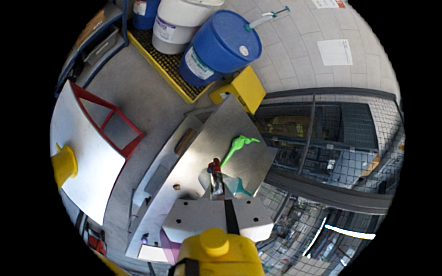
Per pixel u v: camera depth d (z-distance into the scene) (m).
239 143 0.508
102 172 0.176
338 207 0.249
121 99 0.741
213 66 0.695
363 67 0.241
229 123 0.532
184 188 0.413
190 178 0.429
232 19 0.493
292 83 0.977
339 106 0.732
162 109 1.064
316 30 0.371
